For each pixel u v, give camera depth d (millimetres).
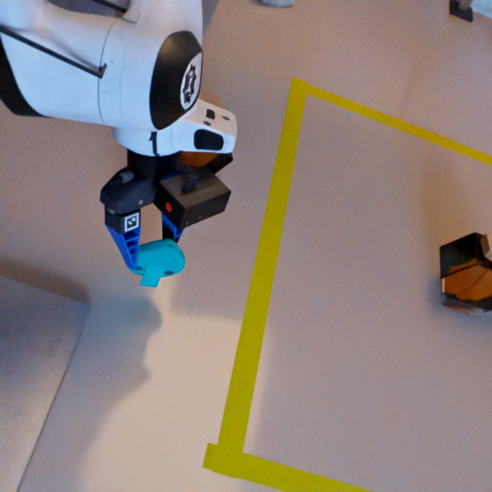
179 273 934
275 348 910
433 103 1400
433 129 1342
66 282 869
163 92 594
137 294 892
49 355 784
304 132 1206
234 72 1248
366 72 1390
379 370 942
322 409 875
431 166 1266
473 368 998
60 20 597
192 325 890
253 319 927
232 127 743
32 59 585
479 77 1530
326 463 830
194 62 626
